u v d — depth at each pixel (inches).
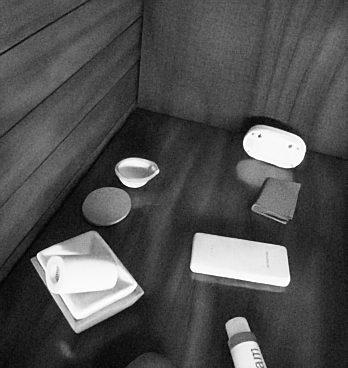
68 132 25.62
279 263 24.71
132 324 21.41
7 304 21.50
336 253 26.73
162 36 33.27
